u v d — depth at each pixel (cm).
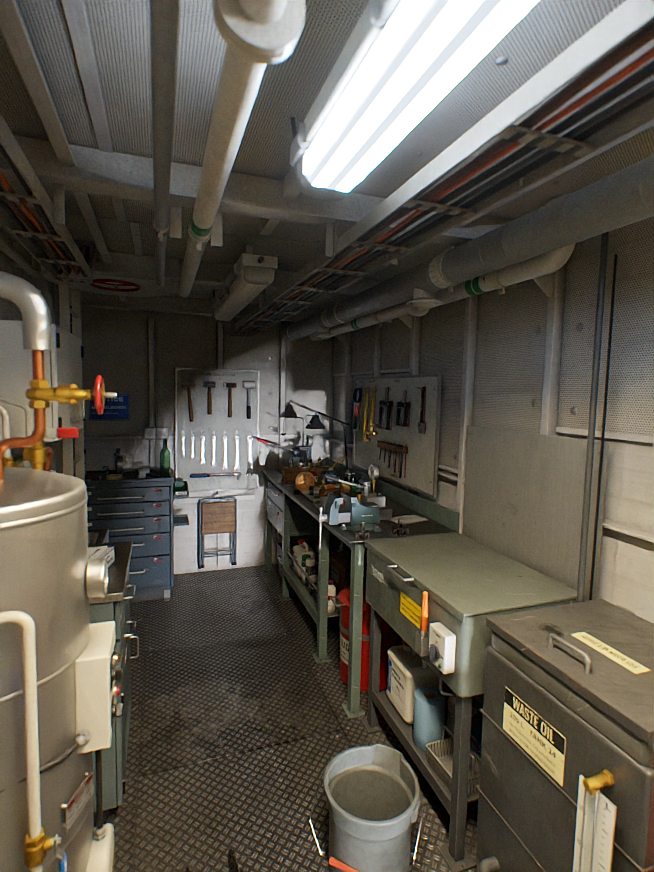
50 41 90.8
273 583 397.1
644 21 56.8
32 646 88.6
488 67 95.4
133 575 350.6
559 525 184.9
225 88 74.8
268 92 105.0
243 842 169.9
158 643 300.5
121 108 112.2
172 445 402.5
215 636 310.4
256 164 138.8
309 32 87.1
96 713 106.0
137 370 385.6
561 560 184.1
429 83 67.6
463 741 160.1
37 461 110.8
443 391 267.3
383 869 149.1
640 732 99.7
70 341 180.9
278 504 379.6
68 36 89.4
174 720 231.3
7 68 98.8
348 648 257.2
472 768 170.8
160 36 65.5
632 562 164.3
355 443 368.9
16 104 111.5
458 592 168.7
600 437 175.9
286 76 99.5
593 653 127.4
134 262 237.1
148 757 207.9
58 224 137.3
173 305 347.8
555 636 127.3
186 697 248.7
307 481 326.5
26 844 90.6
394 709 216.1
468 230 172.8
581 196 118.1
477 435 232.1
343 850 152.1
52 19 85.3
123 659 182.4
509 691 137.5
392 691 218.3
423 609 170.4
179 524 359.1
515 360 213.2
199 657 285.8
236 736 221.6
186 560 414.7
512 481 209.4
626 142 122.4
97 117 115.6
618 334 165.4
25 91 106.5
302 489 327.8
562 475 183.4
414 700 196.7
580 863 108.6
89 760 112.5
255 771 201.6
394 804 171.6
